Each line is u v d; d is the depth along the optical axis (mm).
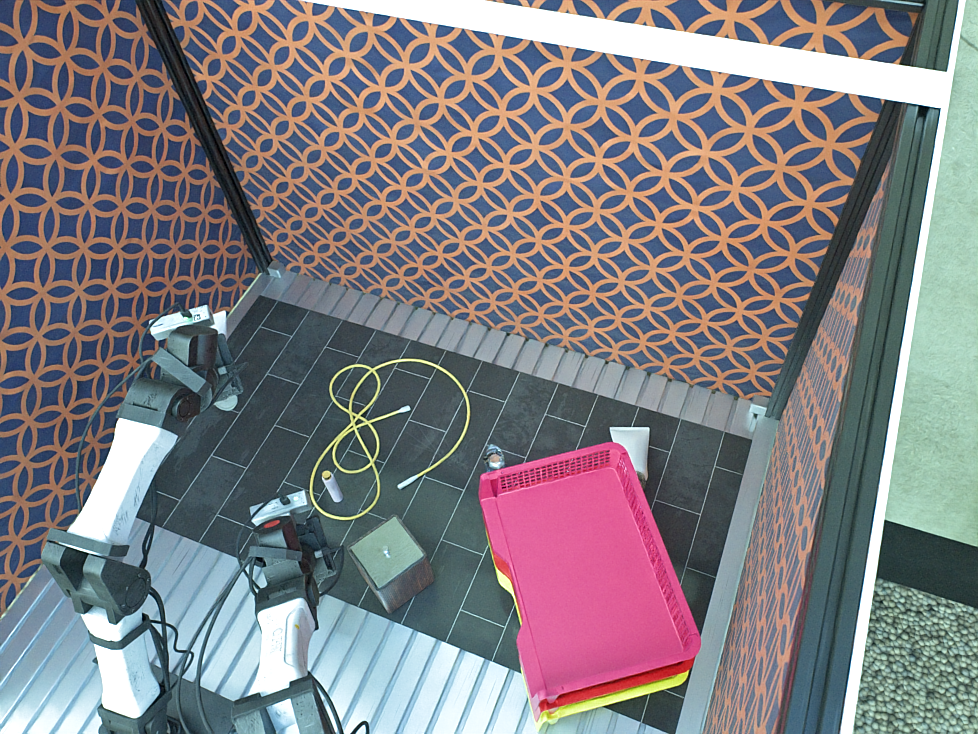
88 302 1456
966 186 1150
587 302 1575
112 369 1558
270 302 1865
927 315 1361
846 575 515
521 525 1317
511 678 1342
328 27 1286
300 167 1594
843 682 478
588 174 1315
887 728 1908
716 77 1091
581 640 1204
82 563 1056
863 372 601
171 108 1514
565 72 1178
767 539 1155
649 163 1249
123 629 1097
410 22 1216
